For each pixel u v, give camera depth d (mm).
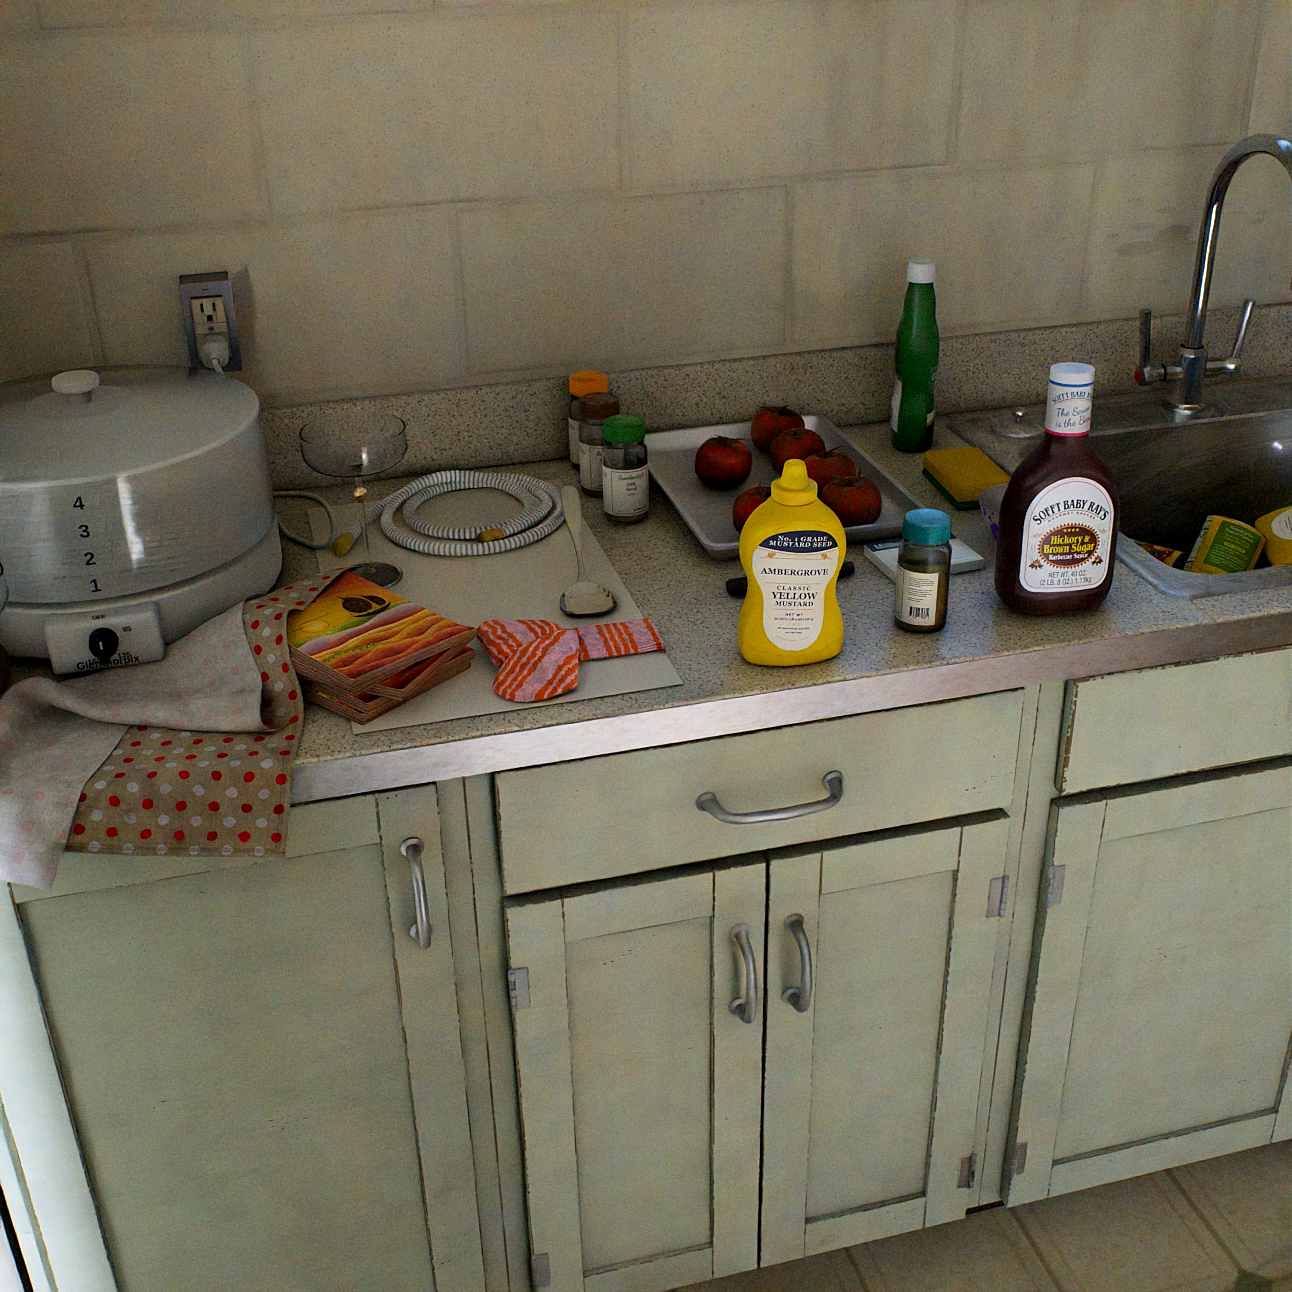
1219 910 1751
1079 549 1475
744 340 1913
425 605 1554
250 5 1599
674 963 1573
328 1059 1513
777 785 1494
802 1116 1713
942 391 2000
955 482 1740
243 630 1409
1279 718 1630
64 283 1674
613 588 1580
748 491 1662
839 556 1394
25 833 1250
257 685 1383
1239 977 1813
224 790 1290
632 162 1778
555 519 1707
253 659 1396
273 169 1678
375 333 1790
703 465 1786
